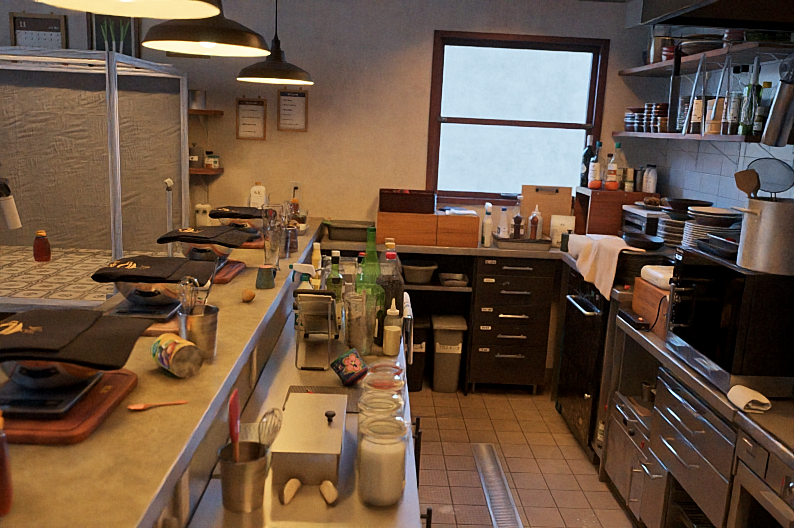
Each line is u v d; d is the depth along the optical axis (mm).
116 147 2561
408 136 4125
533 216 4002
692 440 2330
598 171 4007
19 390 1320
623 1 3930
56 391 1324
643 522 2901
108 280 1852
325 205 4197
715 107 2504
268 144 4115
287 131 4102
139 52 3986
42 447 1191
